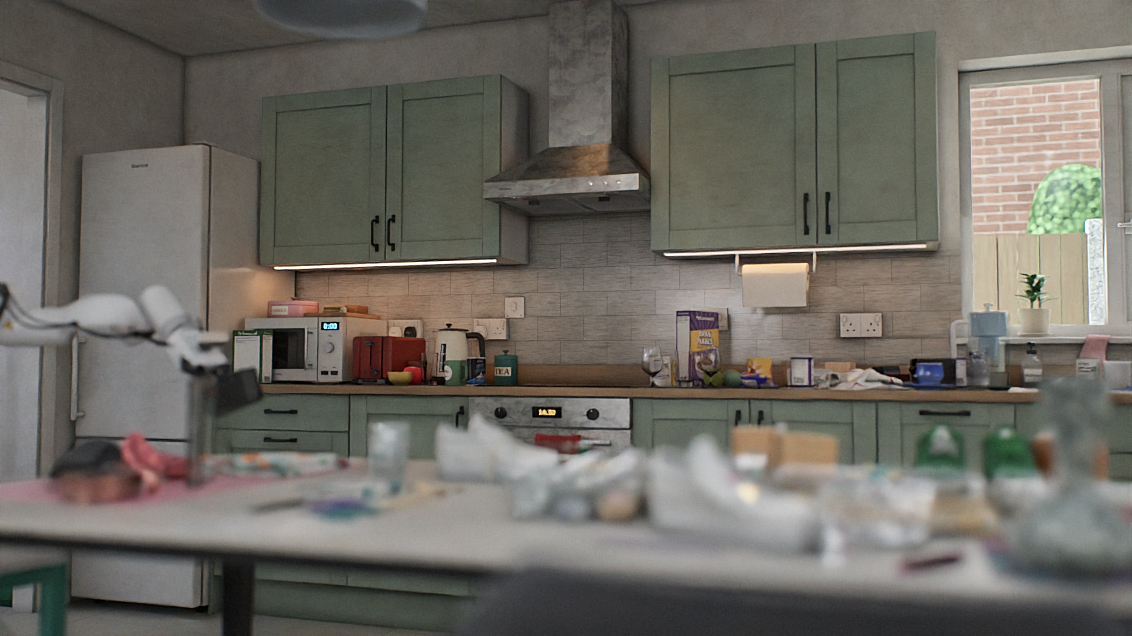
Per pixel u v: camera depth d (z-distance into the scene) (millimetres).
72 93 4192
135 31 4473
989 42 3685
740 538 1163
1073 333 3695
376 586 3736
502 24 4319
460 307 4313
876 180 3485
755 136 3627
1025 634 528
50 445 4043
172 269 3991
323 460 1978
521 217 4149
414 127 4075
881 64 3498
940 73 3735
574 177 3663
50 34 4088
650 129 4085
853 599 545
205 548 1336
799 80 3579
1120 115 3679
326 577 3805
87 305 2220
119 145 4438
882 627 538
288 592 3907
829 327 3814
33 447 4001
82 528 1310
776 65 3609
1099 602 534
